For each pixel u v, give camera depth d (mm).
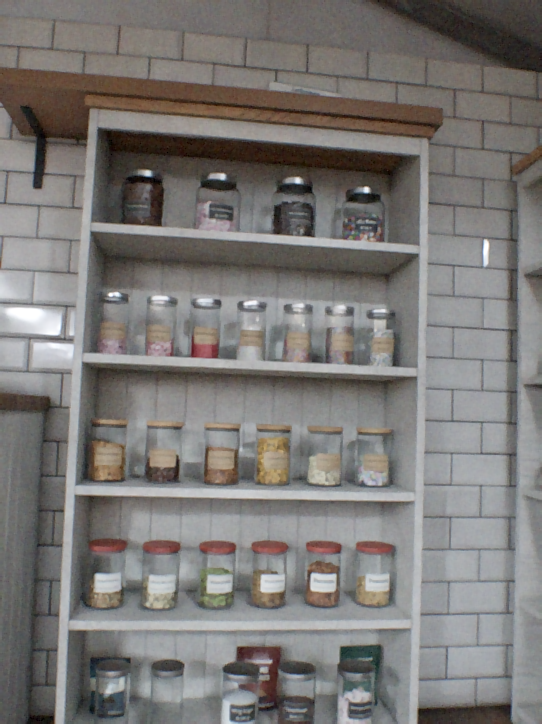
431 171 2040
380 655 1872
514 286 2046
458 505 1966
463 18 2248
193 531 1847
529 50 2272
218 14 2162
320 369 1652
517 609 1838
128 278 1878
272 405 1904
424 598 1931
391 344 1801
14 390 1824
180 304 1892
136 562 1820
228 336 1903
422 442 1668
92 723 1630
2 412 1410
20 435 1571
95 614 1583
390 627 1625
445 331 2003
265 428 1720
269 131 1681
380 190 1998
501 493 1987
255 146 1836
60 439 1833
